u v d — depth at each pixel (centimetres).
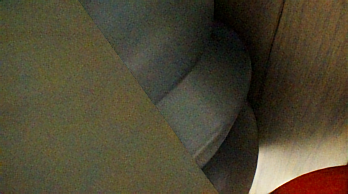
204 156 22.1
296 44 22.8
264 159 30.6
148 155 7.8
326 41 21.3
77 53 8.0
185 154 9.5
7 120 5.9
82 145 6.7
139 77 19.8
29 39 7.2
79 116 7.0
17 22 7.2
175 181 8.0
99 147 6.9
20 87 6.5
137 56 19.6
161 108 21.0
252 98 28.0
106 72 8.5
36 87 6.7
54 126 6.5
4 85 6.3
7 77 6.4
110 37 19.0
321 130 24.8
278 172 30.1
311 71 23.0
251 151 25.1
